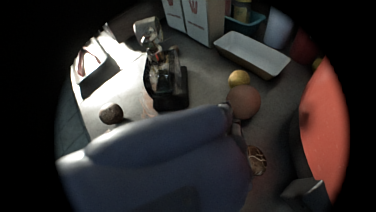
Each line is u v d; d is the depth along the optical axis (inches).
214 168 2.17
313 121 4.81
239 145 2.81
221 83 11.00
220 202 2.28
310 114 5.04
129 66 13.27
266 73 9.59
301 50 9.86
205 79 11.34
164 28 15.36
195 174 1.98
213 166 2.17
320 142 4.41
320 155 4.47
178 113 2.24
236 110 8.06
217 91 10.74
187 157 2.05
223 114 2.45
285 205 7.30
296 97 9.80
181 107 10.30
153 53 7.65
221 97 10.49
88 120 11.29
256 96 7.70
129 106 11.22
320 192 4.50
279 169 8.09
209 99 10.54
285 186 7.69
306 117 5.33
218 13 9.91
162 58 8.19
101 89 12.56
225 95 10.52
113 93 12.08
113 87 12.39
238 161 2.54
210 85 11.04
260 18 12.09
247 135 9.13
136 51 14.16
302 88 10.05
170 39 14.20
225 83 10.95
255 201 7.61
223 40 11.81
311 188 4.77
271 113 9.53
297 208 5.90
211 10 9.30
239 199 2.70
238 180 2.53
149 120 2.03
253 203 7.58
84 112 11.74
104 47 15.85
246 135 9.14
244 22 12.20
